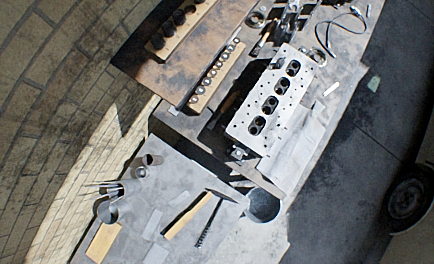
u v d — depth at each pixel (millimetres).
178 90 520
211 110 936
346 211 1720
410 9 2012
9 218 451
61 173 599
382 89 1868
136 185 907
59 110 463
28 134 406
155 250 933
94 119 620
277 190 896
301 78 822
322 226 1707
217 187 978
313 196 1743
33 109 387
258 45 962
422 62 1915
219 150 920
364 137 1806
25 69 321
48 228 668
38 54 331
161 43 531
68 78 436
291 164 908
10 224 463
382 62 1907
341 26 994
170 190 976
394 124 1821
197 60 530
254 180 903
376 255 1656
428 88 1874
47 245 713
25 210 505
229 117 938
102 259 910
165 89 520
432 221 1078
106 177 932
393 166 1768
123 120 793
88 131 624
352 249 1672
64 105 471
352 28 1001
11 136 362
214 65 911
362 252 1665
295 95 805
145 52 534
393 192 1639
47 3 287
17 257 548
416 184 1459
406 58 1918
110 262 927
